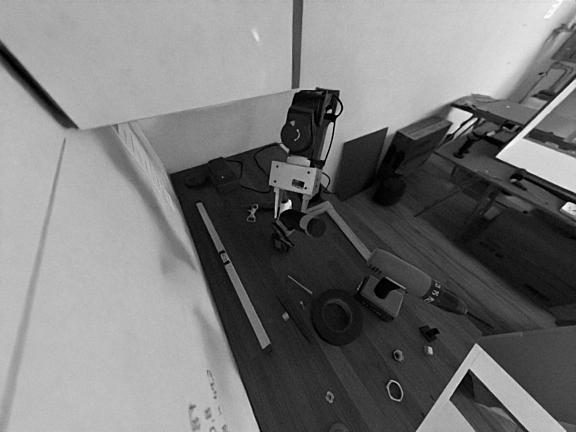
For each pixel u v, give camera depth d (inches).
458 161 53.18
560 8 85.69
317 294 22.82
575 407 28.37
